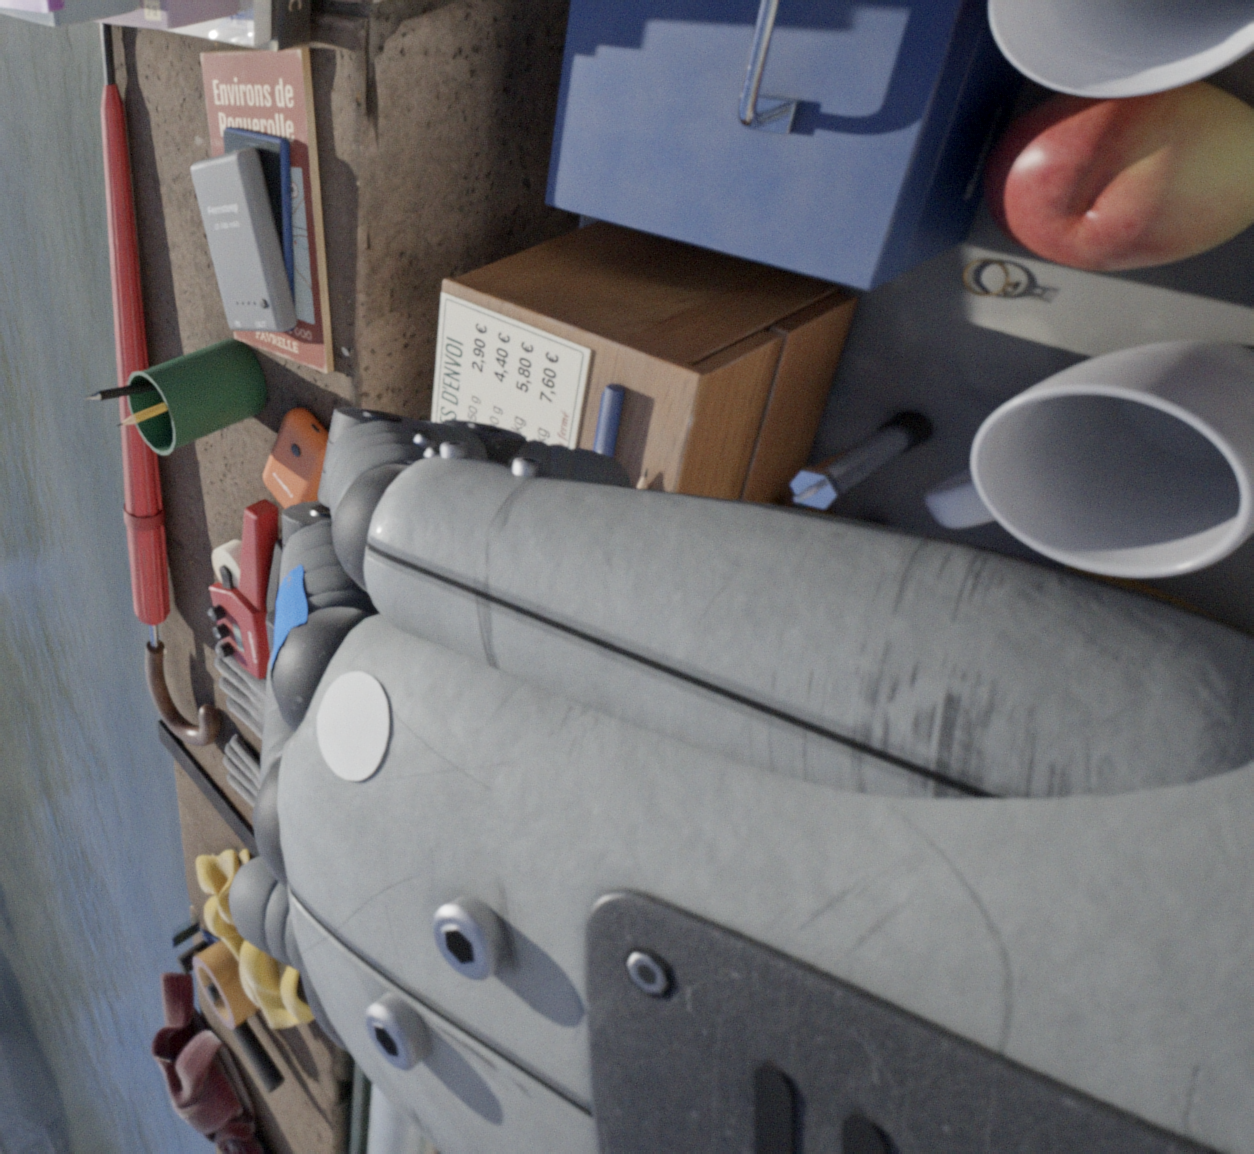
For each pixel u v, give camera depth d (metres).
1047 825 0.057
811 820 0.066
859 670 0.066
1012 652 0.061
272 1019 1.264
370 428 0.130
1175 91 0.374
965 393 0.508
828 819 0.065
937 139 0.426
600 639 0.078
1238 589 0.440
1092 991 0.053
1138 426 0.446
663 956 0.070
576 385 0.543
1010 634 0.062
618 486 0.088
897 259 0.455
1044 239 0.405
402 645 0.097
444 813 0.086
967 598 0.065
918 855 0.061
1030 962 0.055
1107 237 0.387
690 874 0.070
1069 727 0.058
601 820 0.076
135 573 1.140
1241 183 0.362
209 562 1.061
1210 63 0.326
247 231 0.718
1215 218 0.368
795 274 0.561
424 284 0.717
